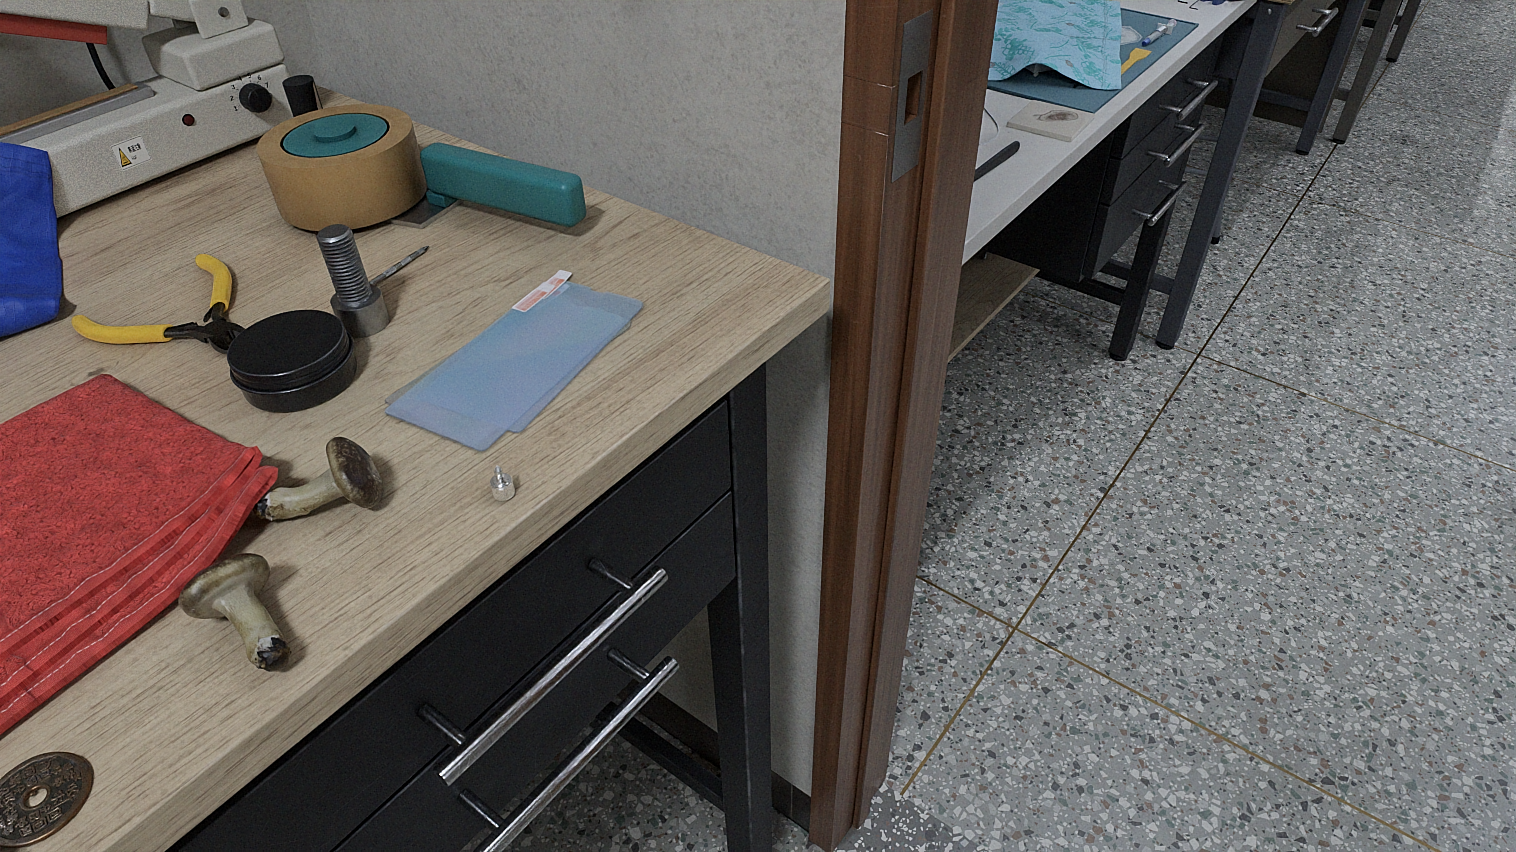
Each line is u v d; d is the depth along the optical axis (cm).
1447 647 145.3
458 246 65.1
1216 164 176.5
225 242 66.2
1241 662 144.2
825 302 62.0
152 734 36.9
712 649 85.5
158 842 35.3
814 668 100.4
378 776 49.1
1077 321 212.8
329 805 46.9
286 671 39.2
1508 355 201.7
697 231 66.1
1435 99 307.7
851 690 99.6
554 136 78.9
